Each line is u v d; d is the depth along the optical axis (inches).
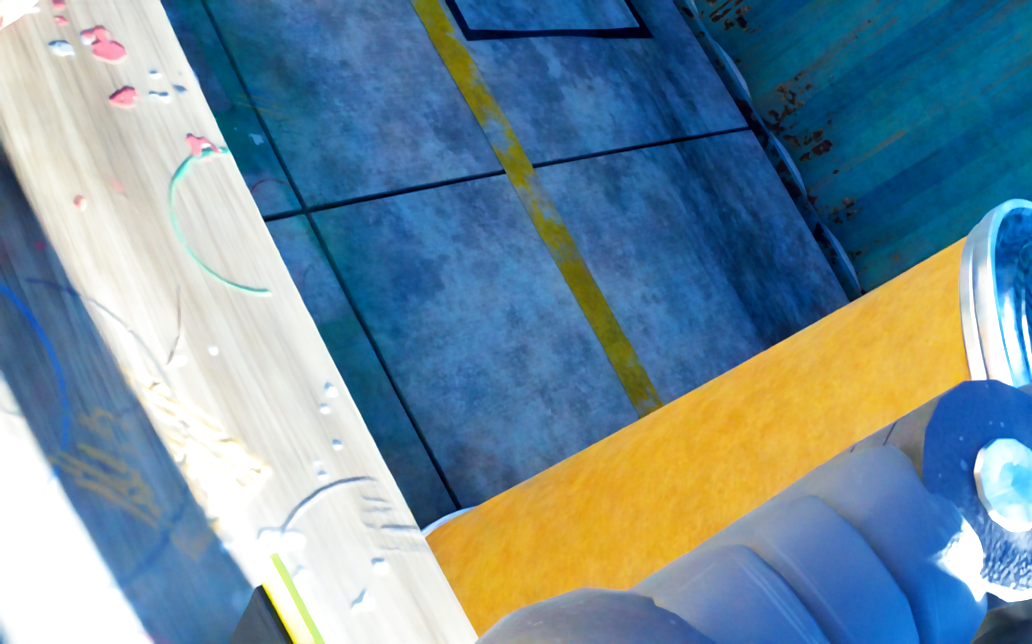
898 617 2.64
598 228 83.98
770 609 2.56
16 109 19.99
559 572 44.98
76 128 20.76
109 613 17.04
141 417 19.08
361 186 69.48
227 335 21.09
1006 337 33.25
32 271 18.83
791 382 39.75
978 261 34.52
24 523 16.75
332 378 22.34
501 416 68.48
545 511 48.44
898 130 101.20
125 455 18.54
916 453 2.93
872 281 106.35
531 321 74.24
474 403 67.48
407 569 21.40
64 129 20.56
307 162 67.33
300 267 63.27
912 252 103.25
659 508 41.81
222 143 23.14
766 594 2.59
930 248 101.72
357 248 66.86
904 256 103.90
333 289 64.18
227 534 19.18
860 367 36.87
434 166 74.90
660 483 42.56
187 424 19.64
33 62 20.70
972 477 2.92
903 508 2.80
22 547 16.54
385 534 21.44
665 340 83.19
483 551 50.64
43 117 20.34
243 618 16.97
